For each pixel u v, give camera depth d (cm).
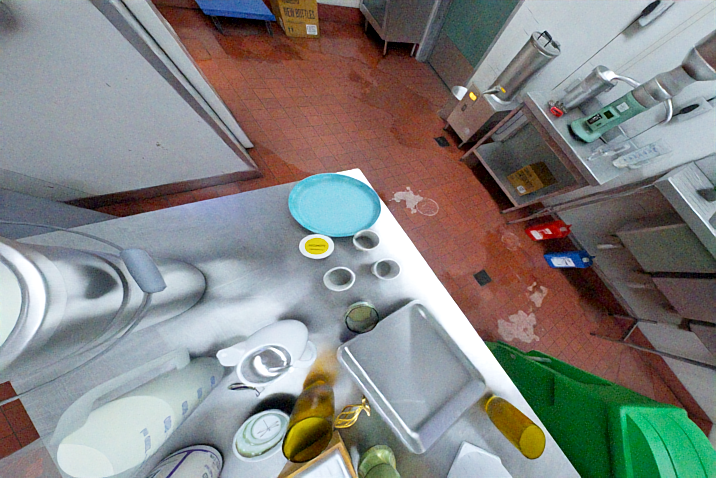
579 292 175.8
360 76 168.5
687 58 73.5
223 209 33.4
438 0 153.6
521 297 154.5
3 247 12.3
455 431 34.7
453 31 166.3
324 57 162.2
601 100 114.8
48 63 45.5
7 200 56.2
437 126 180.2
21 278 12.0
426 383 35.3
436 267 139.1
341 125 148.4
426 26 172.0
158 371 25.8
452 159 174.1
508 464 35.8
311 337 32.1
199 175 98.7
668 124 101.2
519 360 94.3
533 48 106.7
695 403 165.3
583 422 65.3
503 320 143.6
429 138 172.8
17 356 11.4
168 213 30.9
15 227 58.0
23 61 43.9
